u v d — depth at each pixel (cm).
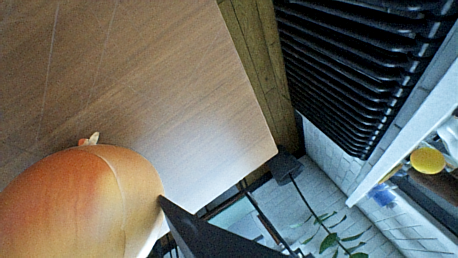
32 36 7.5
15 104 8.7
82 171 8.1
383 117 57.5
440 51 44.5
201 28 10.4
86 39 8.4
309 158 215.2
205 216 104.4
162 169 16.9
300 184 203.7
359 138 73.8
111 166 8.9
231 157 21.3
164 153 15.6
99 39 8.6
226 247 5.9
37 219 6.6
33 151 10.4
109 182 8.3
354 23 52.5
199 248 6.1
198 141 16.7
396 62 41.6
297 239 178.3
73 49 8.4
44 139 10.3
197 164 19.0
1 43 7.2
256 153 23.6
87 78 9.4
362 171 119.0
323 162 181.2
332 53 56.4
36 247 6.4
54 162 8.3
